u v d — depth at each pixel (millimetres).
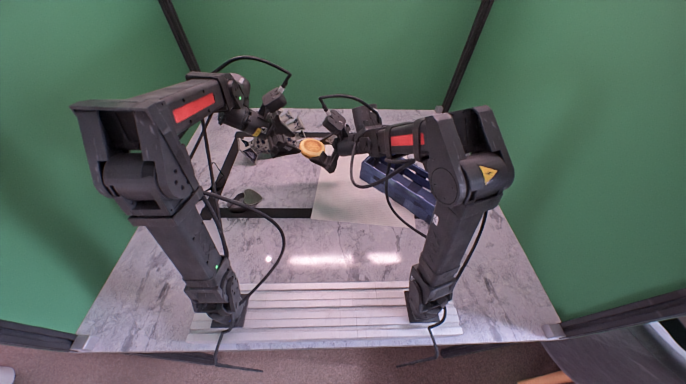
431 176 315
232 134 998
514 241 709
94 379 1024
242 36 894
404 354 1122
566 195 558
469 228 338
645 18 408
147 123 252
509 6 735
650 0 401
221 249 666
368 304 547
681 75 366
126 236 662
